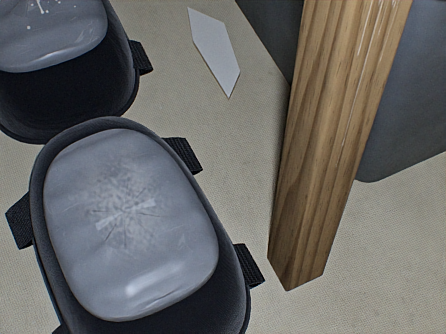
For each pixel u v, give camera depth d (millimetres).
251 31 651
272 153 587
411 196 568
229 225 555
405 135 512
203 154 586
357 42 292
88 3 584
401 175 578
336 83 312
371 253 544
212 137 595
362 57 304
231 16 660
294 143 386
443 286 531
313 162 371
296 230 444
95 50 573
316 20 302
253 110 608
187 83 622
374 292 528
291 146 392
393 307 523
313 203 411
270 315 519
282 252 494
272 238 504
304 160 382
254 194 568
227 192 569
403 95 455
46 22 569
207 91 618
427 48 411
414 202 565
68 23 567
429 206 564
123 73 589
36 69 561
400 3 283
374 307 523
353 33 285
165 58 635
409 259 542
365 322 517
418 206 564
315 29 306
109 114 596
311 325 516
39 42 560
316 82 327
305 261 490
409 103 466
